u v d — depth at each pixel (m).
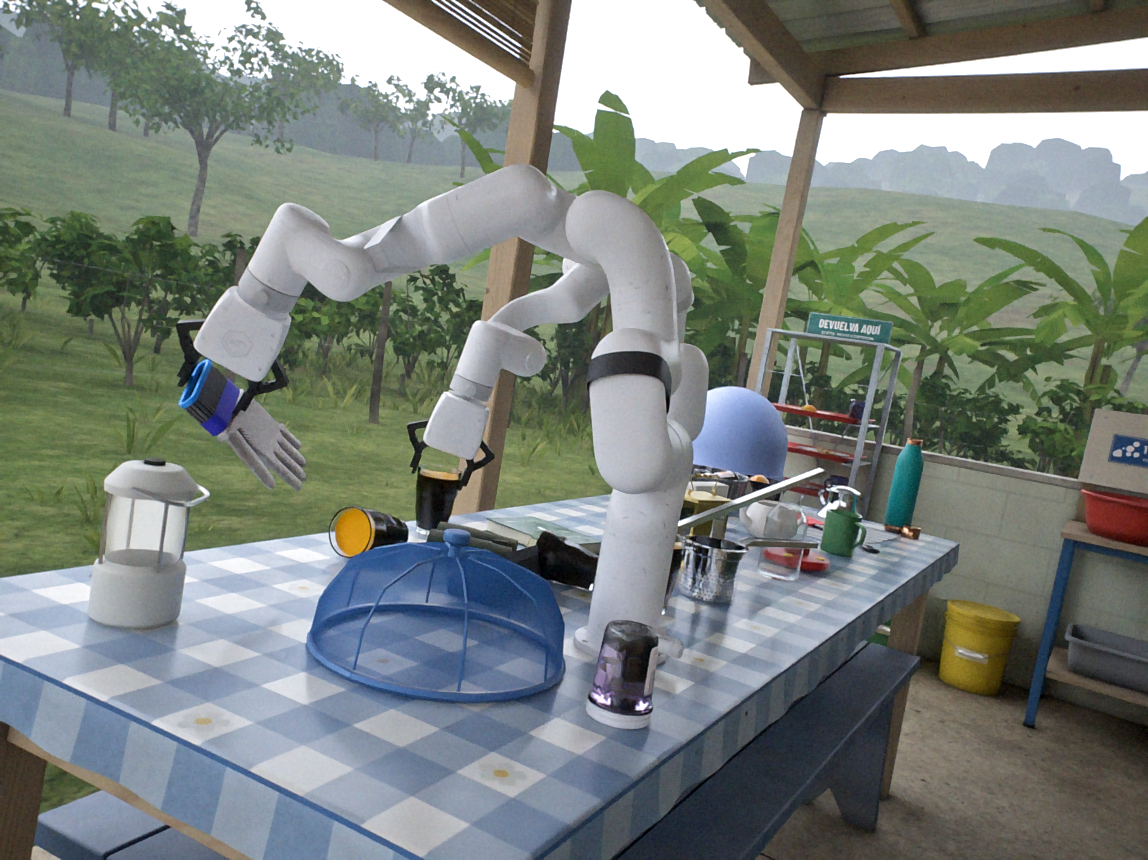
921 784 2.934
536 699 1.049
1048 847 2.691
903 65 4.336
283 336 1.336
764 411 3.673
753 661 1.317
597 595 1.241
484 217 1.230
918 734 3.350
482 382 1.691
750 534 2.316
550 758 0.912
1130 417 3.905
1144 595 3.927
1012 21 4.245
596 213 1.172
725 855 1.419
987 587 4.193
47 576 1.207
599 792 0.862
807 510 2.904
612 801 0.860
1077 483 4.018
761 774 1.715
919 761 3.110
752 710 1.201
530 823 0.789
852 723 2.052
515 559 1.414
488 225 1.236
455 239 1.244
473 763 0.876
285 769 0.814
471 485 2.689
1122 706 3.976
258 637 1.103
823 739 1.932
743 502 1.612
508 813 0.799
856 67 4.434
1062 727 3.725
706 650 1.329
